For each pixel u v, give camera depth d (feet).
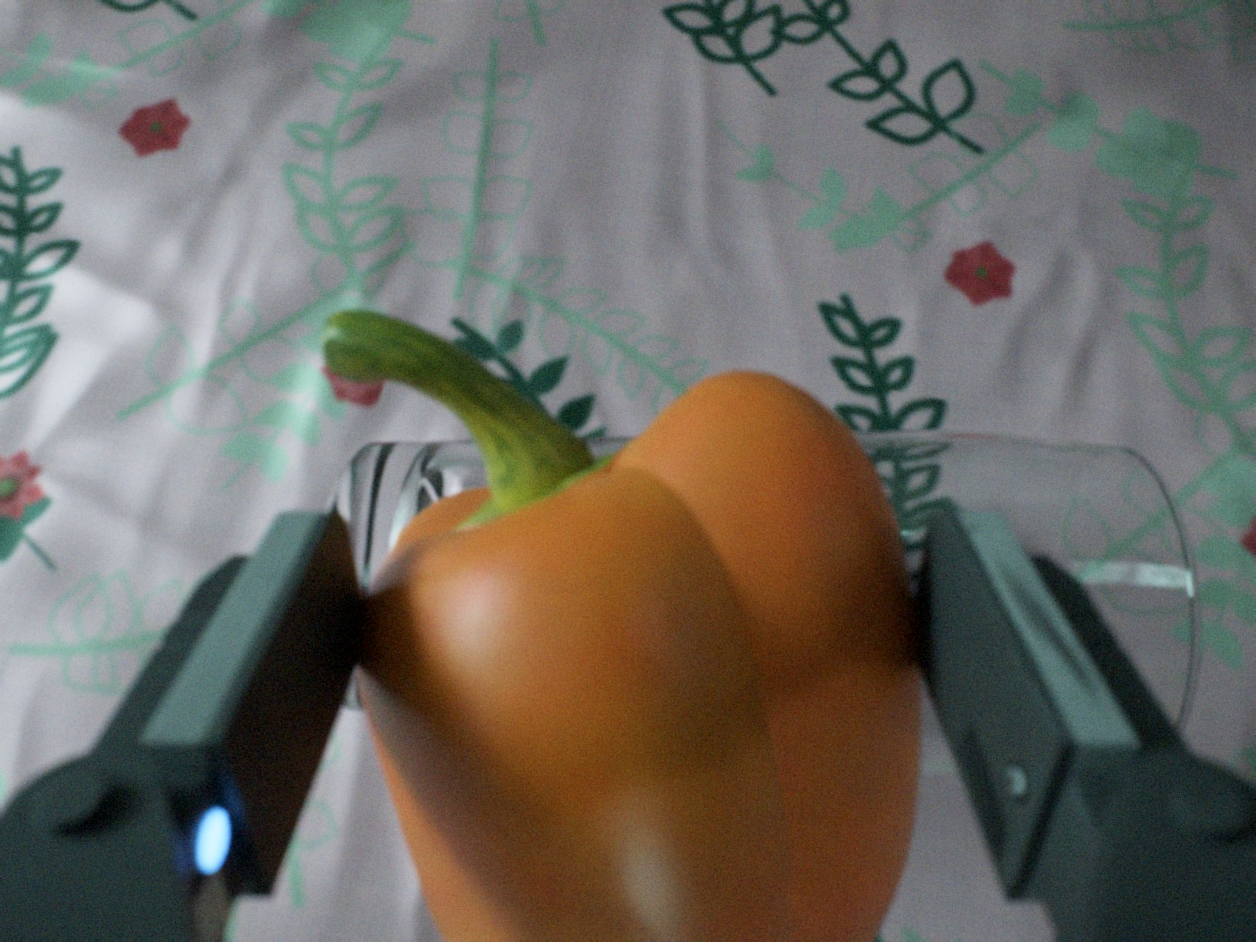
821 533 0.339
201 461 0.851
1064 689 0.266
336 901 0.733
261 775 0.280
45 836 0.222
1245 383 0.890
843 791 0.342
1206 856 0.216
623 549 0.317
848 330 0.903
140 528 0.829
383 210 0.941
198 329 0.894
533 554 0.316
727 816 0.312
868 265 0.927
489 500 0.454
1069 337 0.904
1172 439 0.870
